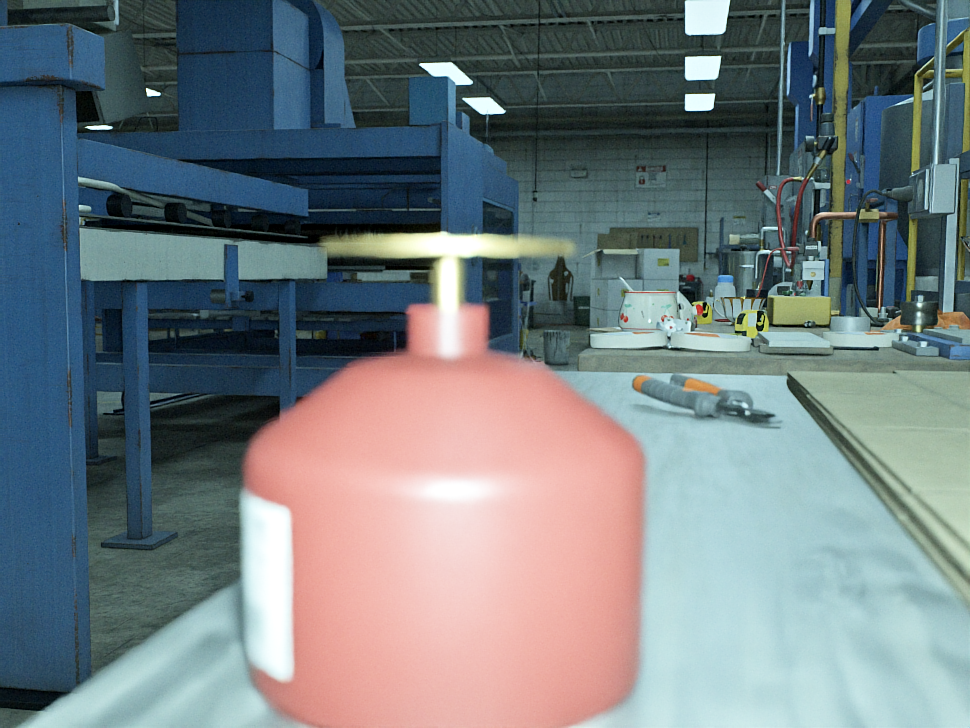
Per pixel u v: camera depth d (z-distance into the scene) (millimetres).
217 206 9193
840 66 3895
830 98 9290
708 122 20394
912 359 1409
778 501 612
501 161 8805
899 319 2025
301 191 5409
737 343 1524
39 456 2423
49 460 2420
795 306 2276
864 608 415
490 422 299
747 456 764
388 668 287
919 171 2316
